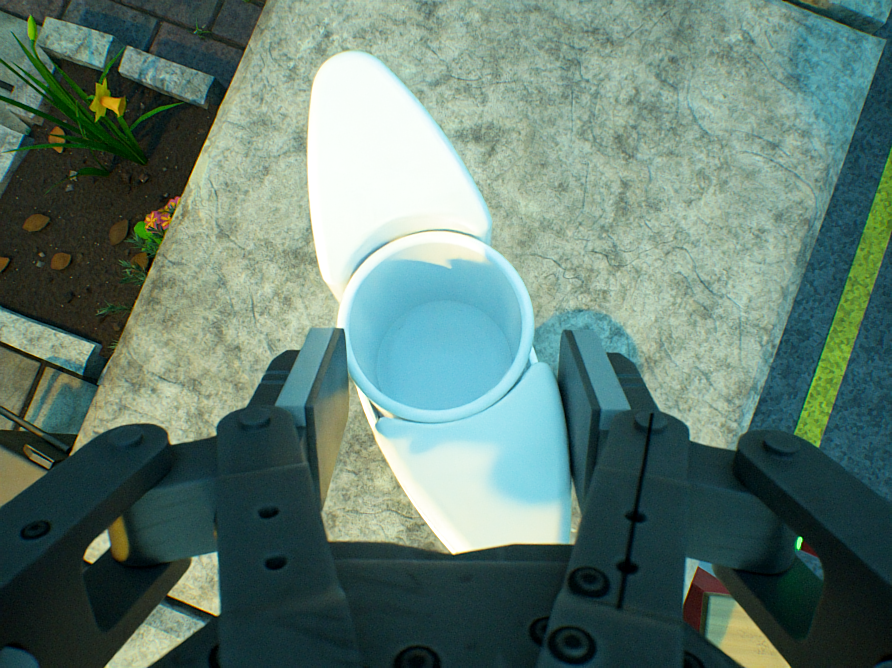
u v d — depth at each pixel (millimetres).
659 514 84
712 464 111
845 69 485
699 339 469
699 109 483
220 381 467
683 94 484
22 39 1475
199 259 473
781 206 477
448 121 481
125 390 466
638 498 86
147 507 105
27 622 83
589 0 489
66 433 1405
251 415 111
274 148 479
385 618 77
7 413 1084
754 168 479
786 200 477
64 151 1367
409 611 78
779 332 476
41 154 1366
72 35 1350
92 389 1413
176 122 1364
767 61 486
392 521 459
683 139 481
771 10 489
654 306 471
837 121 482
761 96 483
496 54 485
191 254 474
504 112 482
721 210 477
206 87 1348
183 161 1365
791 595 105
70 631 90
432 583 82
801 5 513
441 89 483
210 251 474
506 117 482
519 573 83
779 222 476
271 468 93
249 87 483
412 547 89
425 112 154
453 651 73
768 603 103
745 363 468
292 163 478
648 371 467
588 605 68
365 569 84
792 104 483
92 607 102
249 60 486
